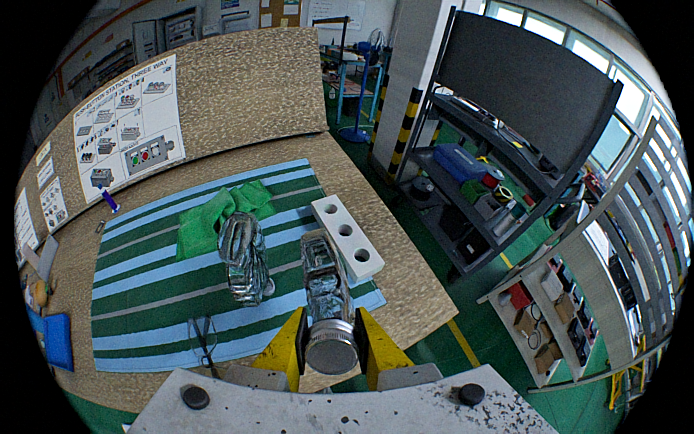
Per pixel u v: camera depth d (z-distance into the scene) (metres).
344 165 0.474
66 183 0.162
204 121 0.388
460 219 1.111
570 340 0.538
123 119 0.254
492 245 0.830
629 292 0.250
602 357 0.639
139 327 0.174
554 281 0.719
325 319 0.089
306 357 0.074
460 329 0.995
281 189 0.398
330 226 0.324
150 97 0.280
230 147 0.434
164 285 0.233
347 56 1.673
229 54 0.341
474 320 1.033
